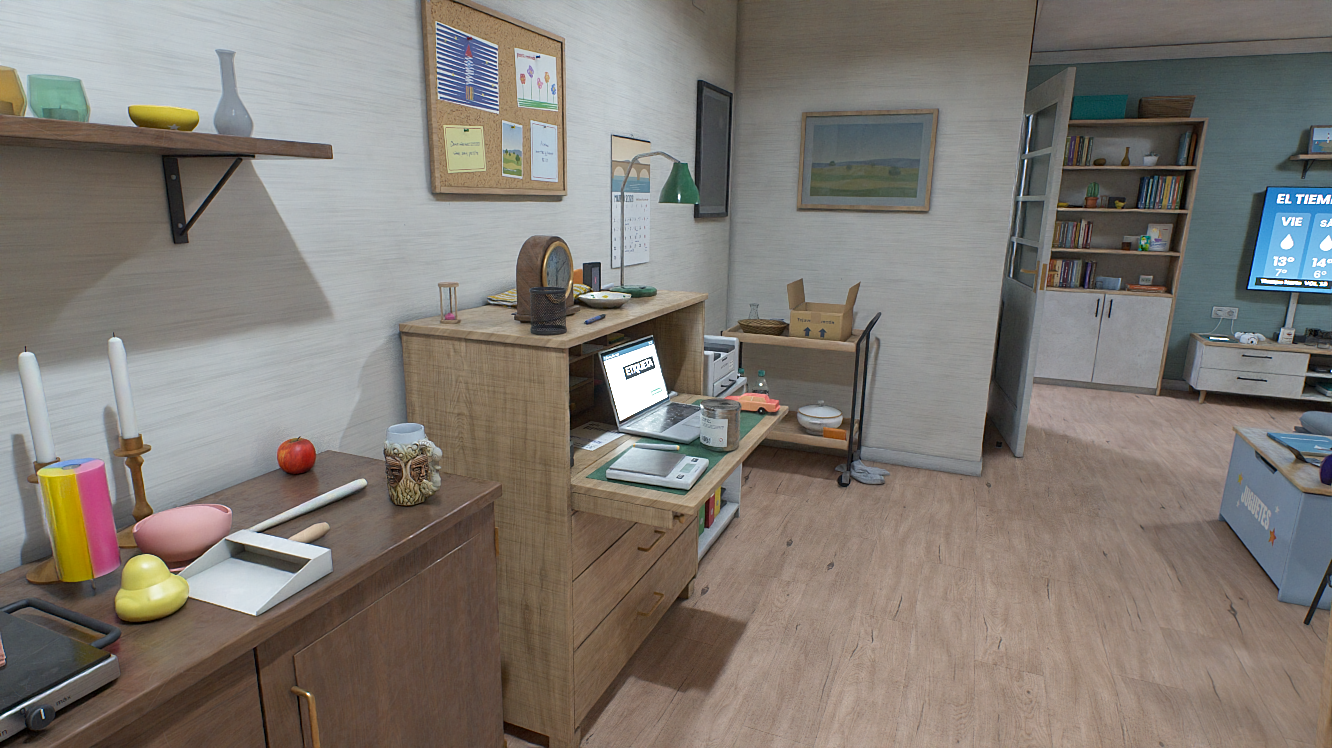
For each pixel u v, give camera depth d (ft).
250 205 4.474
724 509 10.384
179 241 4.079
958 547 9.849
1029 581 8.994
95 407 3.788
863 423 13.027
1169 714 6.682
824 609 8.298
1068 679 7.149
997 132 11.274
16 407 3.470
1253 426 15.552
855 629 7.921
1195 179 16.694
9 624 2.805
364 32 5.140
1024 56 10.930
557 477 5.419
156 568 3.104
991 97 11.206
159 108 3.451
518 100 6.826
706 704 6.705
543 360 5.250
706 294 7.757
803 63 12.151
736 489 10.560
